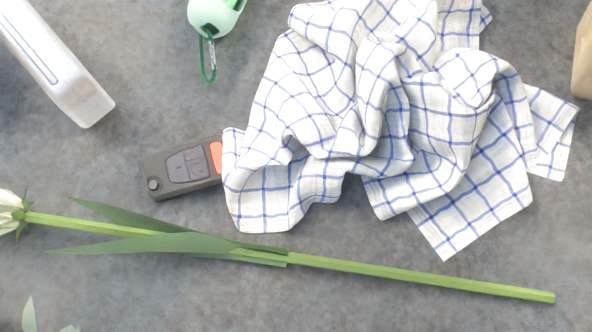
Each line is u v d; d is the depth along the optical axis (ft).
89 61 1.635
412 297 1.473
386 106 1.475
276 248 1.446
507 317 1.459
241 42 1.644
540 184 1.538
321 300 1.474
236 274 1.491
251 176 1.504
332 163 1.452
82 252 1.423
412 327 1.456
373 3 1.577
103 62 1.634
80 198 1.543
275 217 1.521
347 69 1.539
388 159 1.490
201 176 1.502
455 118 1.391
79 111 1.449
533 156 1.537
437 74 1.448
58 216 1.458
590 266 1.486
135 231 1.449
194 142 1.528
